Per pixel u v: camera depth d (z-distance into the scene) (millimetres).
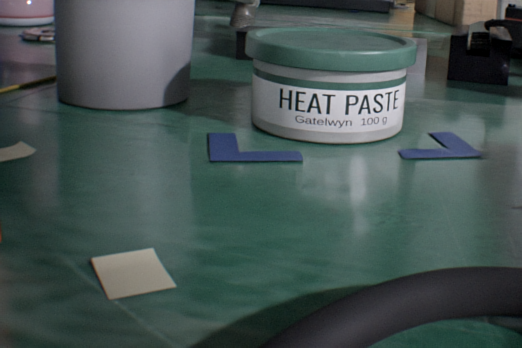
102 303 133
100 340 119
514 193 225
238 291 145
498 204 213
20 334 117
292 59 262
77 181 203
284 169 235
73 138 248
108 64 289
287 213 194
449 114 340
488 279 135
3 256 147
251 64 454
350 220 193
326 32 330
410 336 132
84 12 285
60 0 291
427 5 945
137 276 146
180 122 286
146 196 197
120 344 119
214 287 146
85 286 139
